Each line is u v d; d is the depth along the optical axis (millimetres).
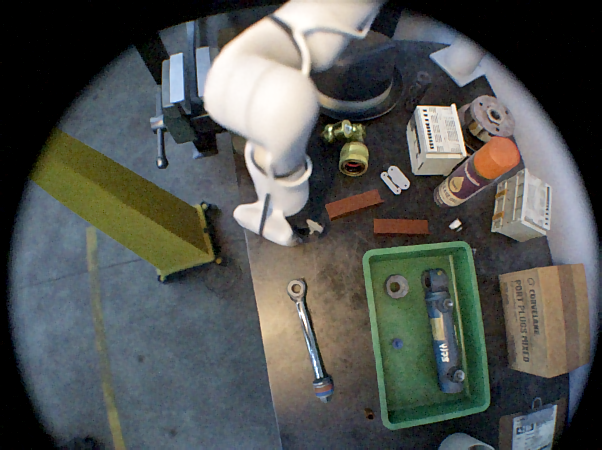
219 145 1536
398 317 557
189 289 1452
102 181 657
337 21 190
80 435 1227
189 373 1409
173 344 1422
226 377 1412
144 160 1519
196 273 1461
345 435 536
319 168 589
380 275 565
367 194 576
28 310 1414
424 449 535
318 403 541
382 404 490
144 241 986
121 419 1373
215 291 1454
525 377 554
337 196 583
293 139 217
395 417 509
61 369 1388
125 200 747
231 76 192
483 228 585
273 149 223
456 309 561
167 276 1351
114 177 716
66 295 1431
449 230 582
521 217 491
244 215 365
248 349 1429
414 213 584
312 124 226
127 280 1448
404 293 527
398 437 537
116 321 1425
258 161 280
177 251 1164
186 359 1416
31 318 1410
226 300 1451
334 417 539
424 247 520
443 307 499
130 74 1583
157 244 1043
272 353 548
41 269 1441
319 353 550
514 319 530
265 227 360
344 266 569
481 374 505
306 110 201
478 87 625
